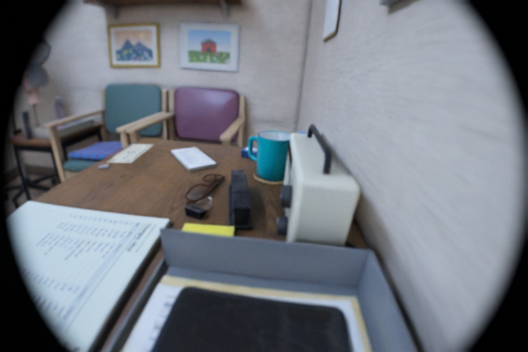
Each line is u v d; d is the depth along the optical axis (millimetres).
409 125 272
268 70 1548
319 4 1055
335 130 620
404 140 281
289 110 1649
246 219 358
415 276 231
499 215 140
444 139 208
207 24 1433
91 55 1538
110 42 1490
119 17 1432
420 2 245
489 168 153
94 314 199
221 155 663
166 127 1638
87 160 1310
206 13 1418
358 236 370
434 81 225
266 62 1528
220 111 1568
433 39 225
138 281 256
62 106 1632
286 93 1603
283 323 211
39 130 1253
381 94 355
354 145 464
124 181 474
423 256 223
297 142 385
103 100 1594
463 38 179
